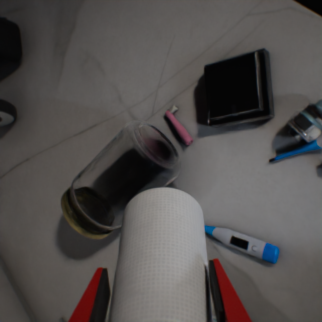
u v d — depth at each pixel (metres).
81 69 0.622
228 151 0.473
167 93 0.527
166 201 0.193
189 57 0.510
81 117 0.618
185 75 0.513
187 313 0.148
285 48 0.441
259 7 0.460
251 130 0.458
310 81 0.424
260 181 0.449
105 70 0.593
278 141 0.440
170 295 0.151
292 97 0.434
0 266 0.705
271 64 0.449
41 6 0.682
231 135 0.472
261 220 0.447
